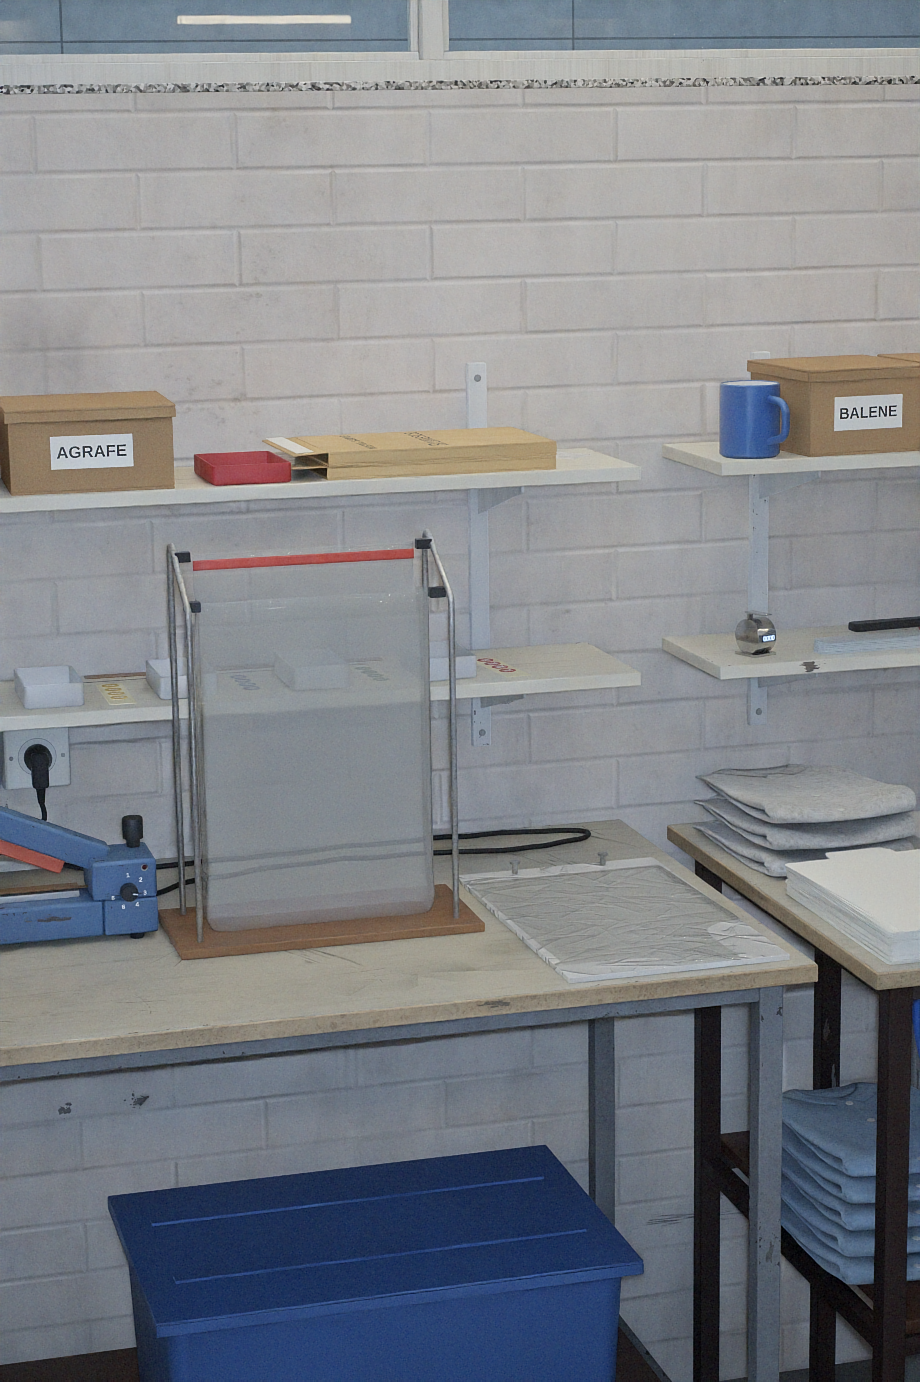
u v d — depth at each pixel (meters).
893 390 3.495
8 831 3.140
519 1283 3.195
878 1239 3.138
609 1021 3.701
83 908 3.158
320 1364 3.167
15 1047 2.816
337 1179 3.500
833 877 3.252
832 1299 3.298
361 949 3.131
